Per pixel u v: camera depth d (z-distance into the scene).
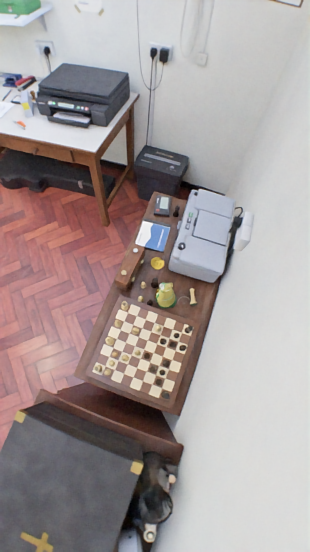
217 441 0.435
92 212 1.842
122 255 1.707
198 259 0.867
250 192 0.958
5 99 1.291
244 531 0.248
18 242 1.725
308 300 0.324
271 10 0.795
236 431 0.381
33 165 1.837
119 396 1.174
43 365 1.399
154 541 0.513
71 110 1.114
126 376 0.823
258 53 0.947
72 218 1.817
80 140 1.133
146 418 0.867
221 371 0.584
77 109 1.103
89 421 0.619
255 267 0.615
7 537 0.380
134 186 1.956
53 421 0.505
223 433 0.425
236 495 0.297
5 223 1.788
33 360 1.407
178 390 0.821
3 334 1.459
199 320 0.924
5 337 1.452
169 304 0.915
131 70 1.218
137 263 0.920
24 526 0.390
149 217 1.100
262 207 0.718
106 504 0.414
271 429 0.291
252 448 0.313
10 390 1.328
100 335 0.890
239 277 0.737
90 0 0.951
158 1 0.890
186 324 0.903
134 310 0.918
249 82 1.075
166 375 0.828
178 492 0.509
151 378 0.823
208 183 1.826
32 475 0.428
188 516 0.405
